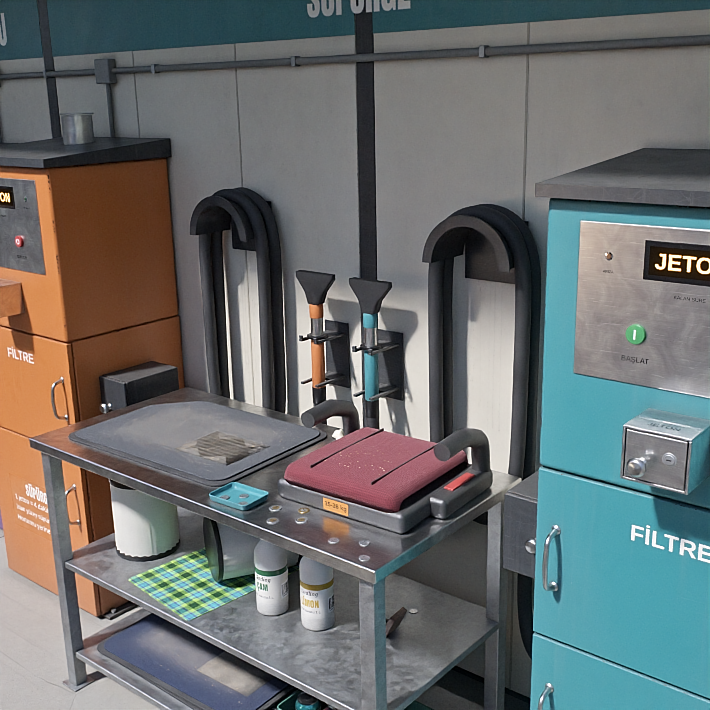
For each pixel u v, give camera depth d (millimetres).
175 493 2212
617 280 1660
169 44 2941
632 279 1642
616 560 1796
